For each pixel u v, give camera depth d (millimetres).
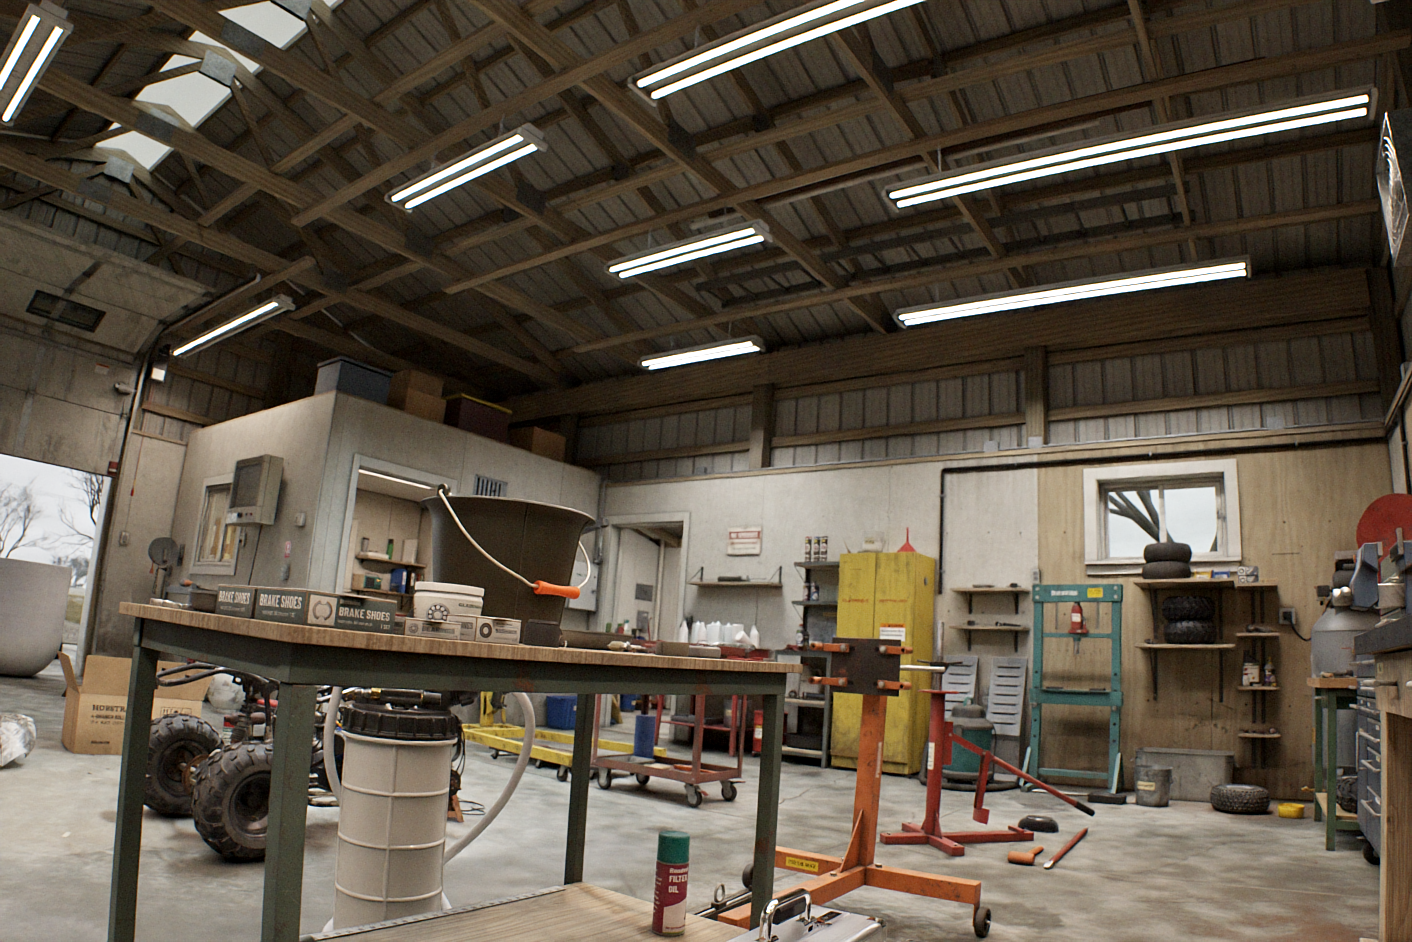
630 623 11491
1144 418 5920
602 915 1627
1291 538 5025
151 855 2251
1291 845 3414
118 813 1088
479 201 7246
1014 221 5348
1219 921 2351
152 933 1684
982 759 3751
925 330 6876
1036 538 6037
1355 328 5121
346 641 871
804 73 5345
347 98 4269
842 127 5689
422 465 6836
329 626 880
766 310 6689
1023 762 5691
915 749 5936
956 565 6350
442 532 1400
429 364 10109
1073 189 5517
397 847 1757
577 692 1197
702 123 5935
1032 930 2337
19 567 5968
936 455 6620
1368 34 3957
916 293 6990
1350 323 5145
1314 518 4962
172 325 7178
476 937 1416
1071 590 5519
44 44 3172
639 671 1315
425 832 1812
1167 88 3603
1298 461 5084
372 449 6437
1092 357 6199
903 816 4262
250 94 6546
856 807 2585
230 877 2194
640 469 8660
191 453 7789
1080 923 2396
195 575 7160
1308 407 5258
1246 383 5534
